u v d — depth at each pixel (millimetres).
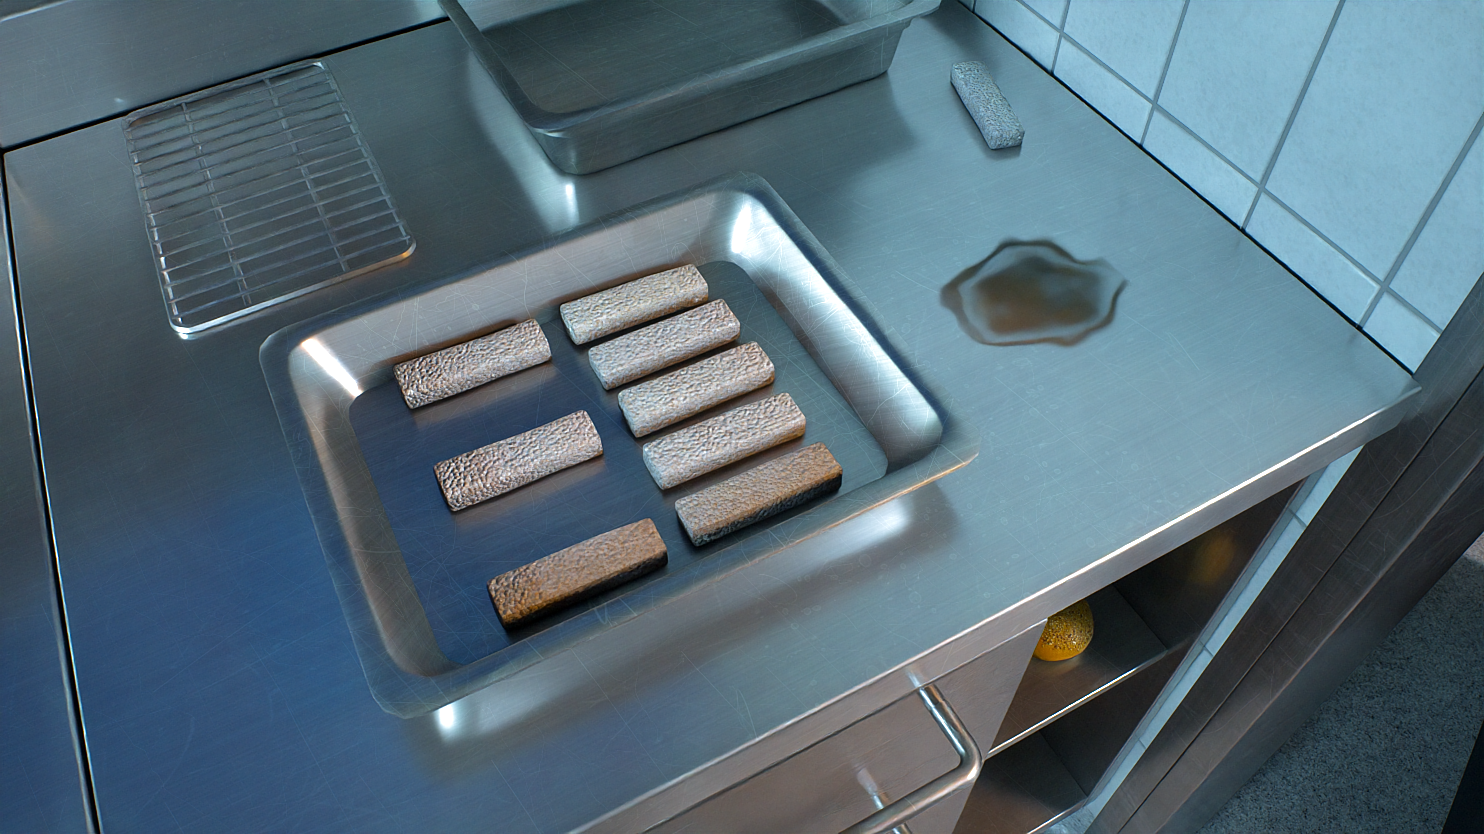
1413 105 584
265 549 574
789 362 653
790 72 781
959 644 548
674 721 513
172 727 511
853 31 765
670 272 681
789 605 552
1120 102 792
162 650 537
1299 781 1394
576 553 552
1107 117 810
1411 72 577
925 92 828
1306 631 812
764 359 634
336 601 554
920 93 828
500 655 491
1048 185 758
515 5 888
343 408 629
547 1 900
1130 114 787
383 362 642
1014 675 642
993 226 731
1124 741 1084
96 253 723
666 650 536
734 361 633
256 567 567
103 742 506
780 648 537
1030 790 1208
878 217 737
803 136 794
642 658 534
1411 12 564
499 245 723
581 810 487
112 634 542
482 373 634
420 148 790
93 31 771
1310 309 681
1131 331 670
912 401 593
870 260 711
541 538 576
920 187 757
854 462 606
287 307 688
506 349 640
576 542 574
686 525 563
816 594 556
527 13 896
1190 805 1111
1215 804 1231
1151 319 676
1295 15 630
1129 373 648
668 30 882
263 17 825
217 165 771
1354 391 638
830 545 574
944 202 747
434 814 485
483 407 633
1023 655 622
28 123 792
